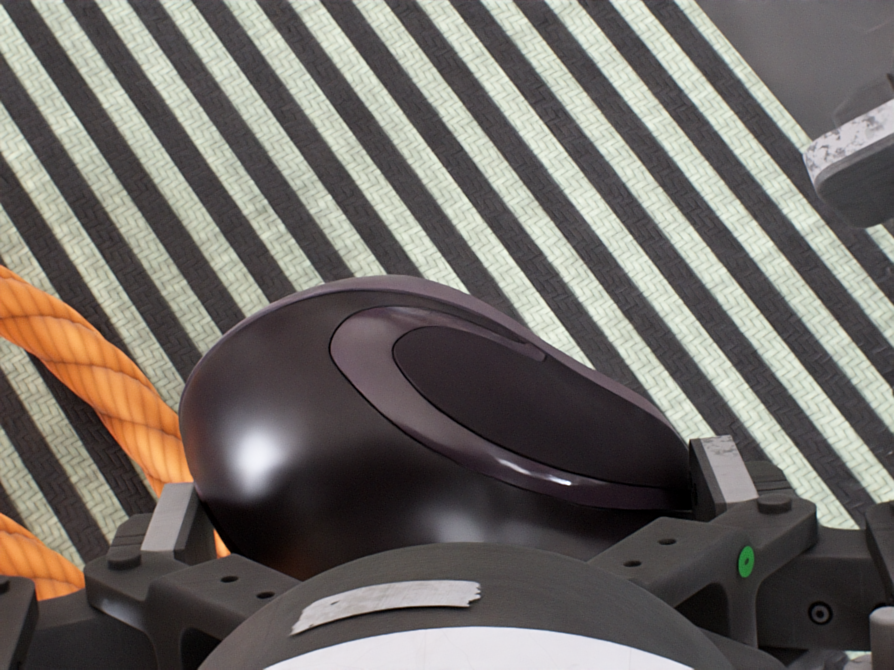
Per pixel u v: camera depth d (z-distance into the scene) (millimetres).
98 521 425
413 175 458
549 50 472
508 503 341
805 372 438
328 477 336
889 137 339
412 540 340
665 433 373
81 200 457
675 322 443
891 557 303
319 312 342
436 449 336
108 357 428
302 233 453
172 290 447
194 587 299
